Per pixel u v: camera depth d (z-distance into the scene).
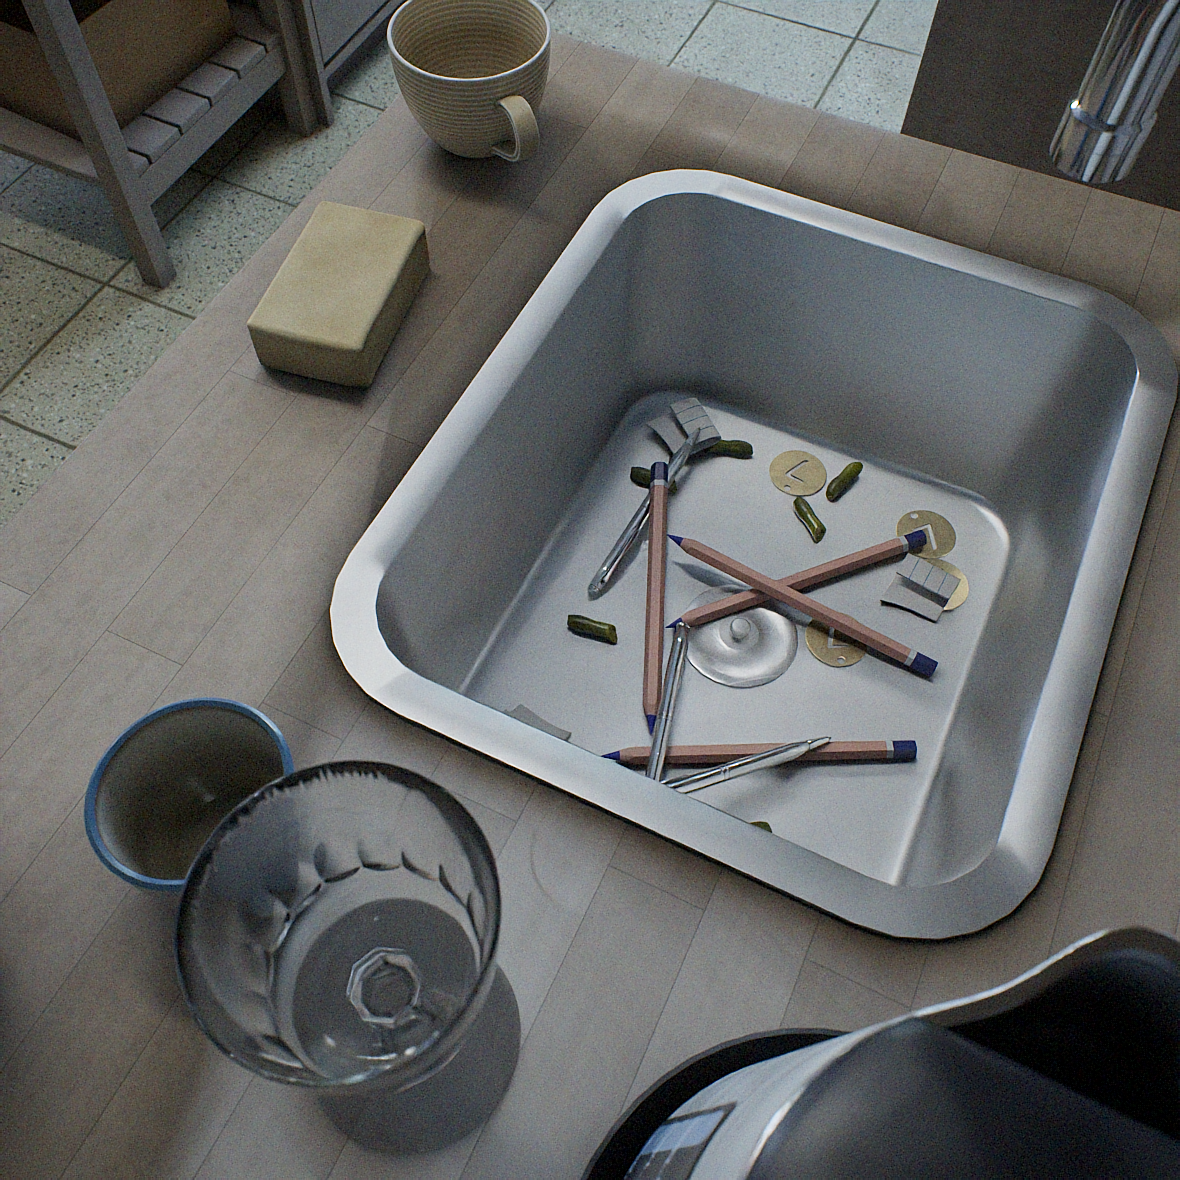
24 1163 0.392
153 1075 0.407
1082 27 0.839
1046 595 0.562
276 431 0.563
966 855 0.491
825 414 0.741
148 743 0.418
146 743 0.417
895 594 0.694
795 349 0.711
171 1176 0.390
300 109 2.036
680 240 0.680
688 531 0.722
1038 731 0.475
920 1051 0.205
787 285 0.676
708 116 0.694
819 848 0.613
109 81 1.720
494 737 0.472
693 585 0.701
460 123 0.627
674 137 0.684
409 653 0.571
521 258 0.628
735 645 0.675
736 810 0.624
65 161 1.739
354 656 0.492
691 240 0.679
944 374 0.675
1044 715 0.479
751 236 0.661
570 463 0.704
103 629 0.503
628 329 0.713
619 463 0.751
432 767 0.469
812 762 0.639
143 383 0.579
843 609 0.692
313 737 0.476
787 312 0.692
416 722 0.477
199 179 2.022
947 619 0.689
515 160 0.623
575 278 0.615
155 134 1.774
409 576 0.541
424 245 0.603
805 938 0.433
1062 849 0.452
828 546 0.717
